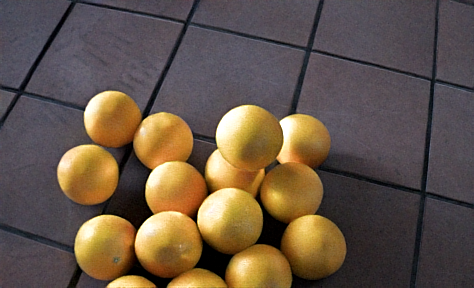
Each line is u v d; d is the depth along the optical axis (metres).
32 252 0.609
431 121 0.723
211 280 0.532
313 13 0.820
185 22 0.809
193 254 0.546
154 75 0.749
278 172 0.597
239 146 0.546
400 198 0.656
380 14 0.824
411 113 0.725
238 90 0.738
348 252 0.618
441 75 0.762
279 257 0.550
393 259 0.614
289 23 0.808
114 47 0.776
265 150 0.550
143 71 0.753
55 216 0.635
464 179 0.672
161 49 0.775
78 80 0.743
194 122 0.709
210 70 0.756
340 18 0.816
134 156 0.680
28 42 0.780
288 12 0.820
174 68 0.757
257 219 0.555
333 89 0.743
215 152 0.619
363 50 0.783
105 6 0.826
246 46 0.781
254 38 0.794
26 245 0.613
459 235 0.631
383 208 0.649
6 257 0.604
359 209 0.648
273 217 0.609
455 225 0.638
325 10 0.824
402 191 0.661
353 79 0.753
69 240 0.619
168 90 0.736
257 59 0.768
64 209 0.640
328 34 0.797
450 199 0.660
